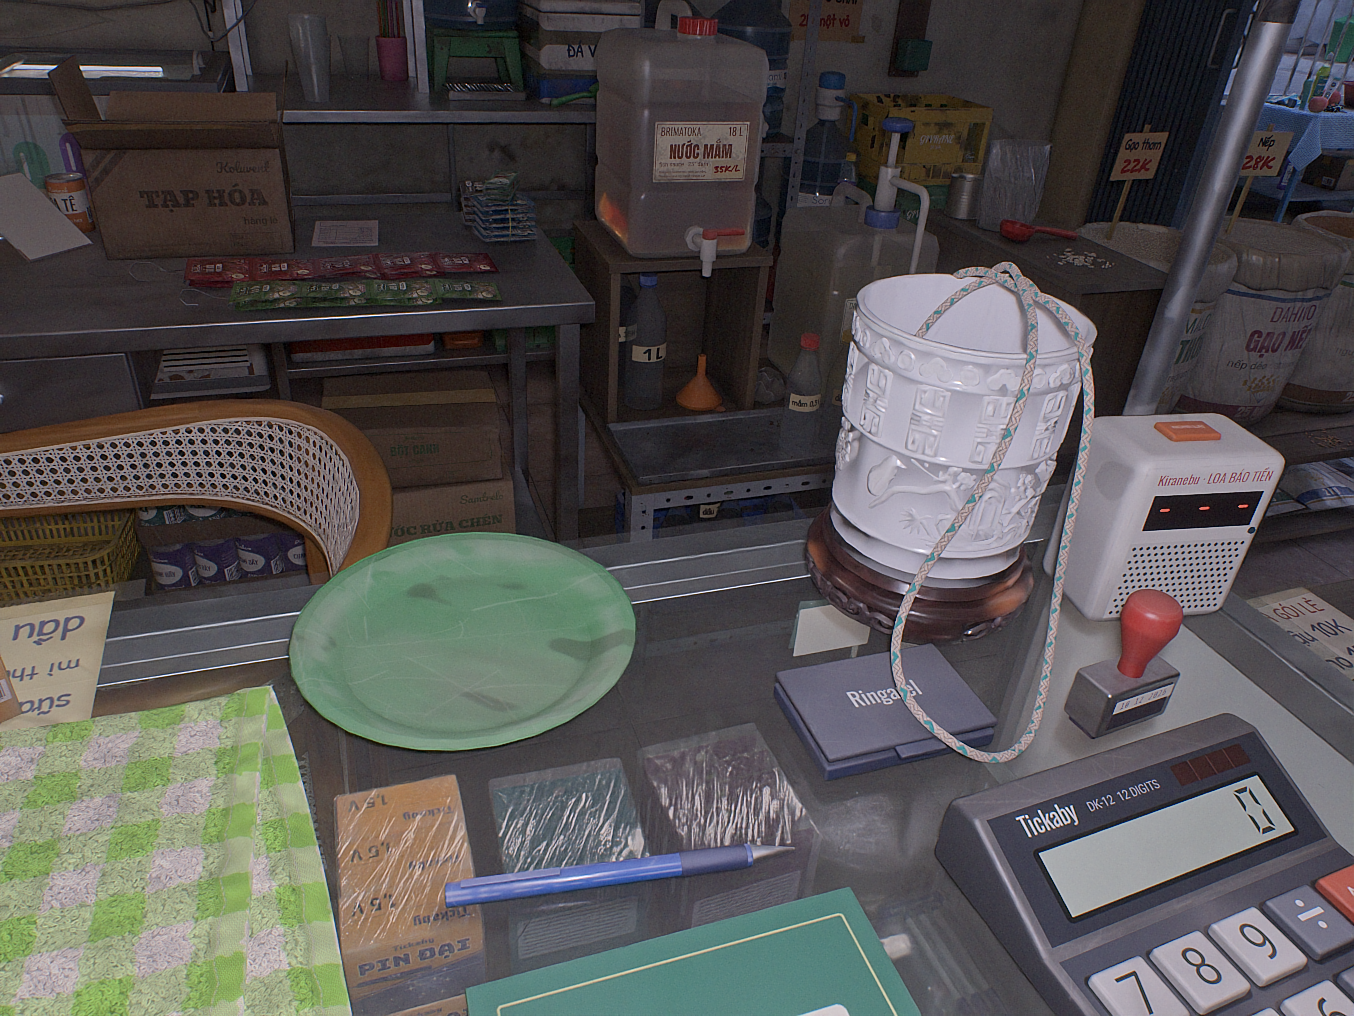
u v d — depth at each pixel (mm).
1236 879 378
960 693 468
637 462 1707
